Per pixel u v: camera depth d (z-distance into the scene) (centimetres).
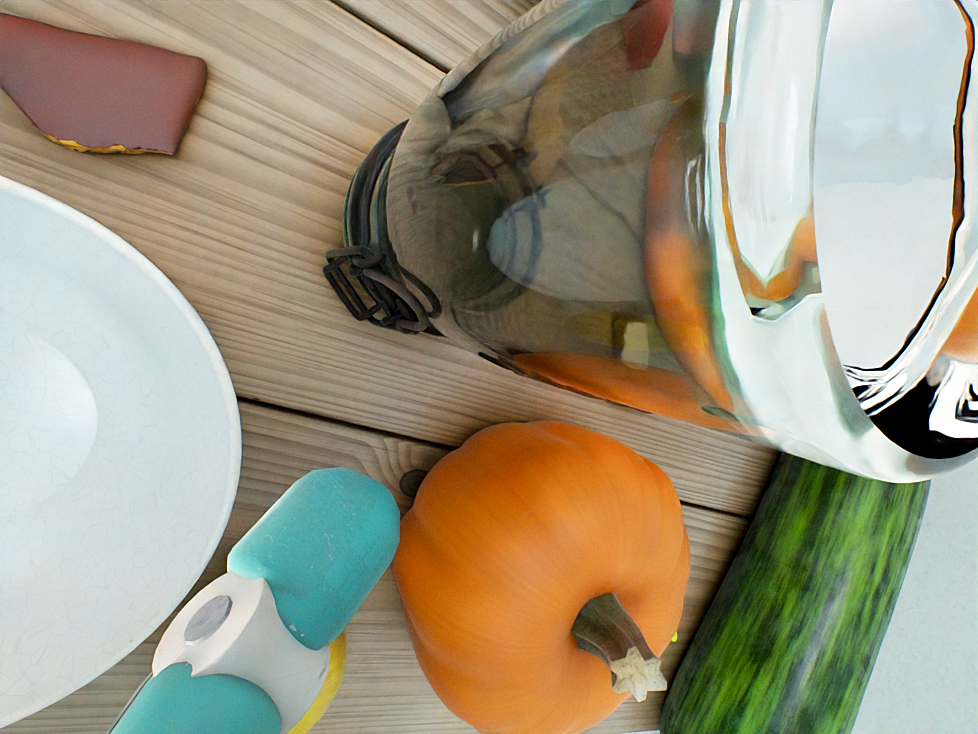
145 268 15.9
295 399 24.5
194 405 18.8
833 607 33.9
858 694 33.5
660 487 24.5
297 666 6.9
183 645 6.7
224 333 22.7
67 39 18.3
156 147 19.9
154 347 19.0
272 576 7.1
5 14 17.6
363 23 23.5
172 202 21.2
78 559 19.6
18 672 16.9
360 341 25.5
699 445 38.2
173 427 20.0
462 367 28.3
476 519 21.2
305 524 7.6
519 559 20.2
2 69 17.6
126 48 19.1
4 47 17.6
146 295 17.0
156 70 19.5
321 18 22.7
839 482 36.3
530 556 20.3
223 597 7.0
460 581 20.8
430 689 30.4
